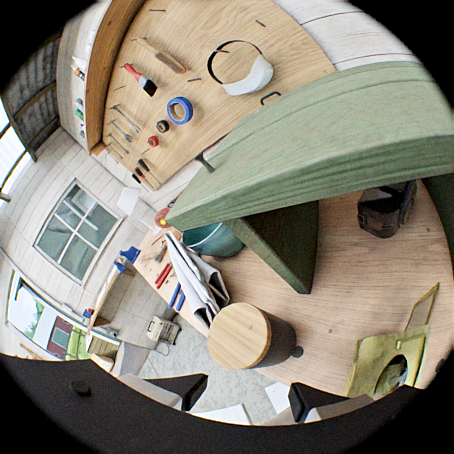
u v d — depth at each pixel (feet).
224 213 0.294
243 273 1.084
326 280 0.661
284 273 0.555
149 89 1.285
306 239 0.679
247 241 0.455
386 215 0.430
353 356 0.343
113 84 1.411
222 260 1.328
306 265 0.649
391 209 0.409
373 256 0.531
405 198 0.371
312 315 0.604
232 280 1.111
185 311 1.223
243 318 0.506
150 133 2.252
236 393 2.441
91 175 4.196
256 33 0.587
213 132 1.834
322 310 0.584
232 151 0.383
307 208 0.752
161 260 2.276
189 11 0.410
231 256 1.283
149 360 4.948
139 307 5.096
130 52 0.895
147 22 0.489
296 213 0.626
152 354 5.109
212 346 0.499
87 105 1.447
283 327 0.523
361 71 0.196
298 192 0.189
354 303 0.491
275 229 0.480
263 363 0.408
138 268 2.918
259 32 0.569
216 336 0.521
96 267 4.265
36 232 2.794
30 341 1.653
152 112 1.828
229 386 2.683
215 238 1.022
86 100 1.318
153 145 2.270
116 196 4.839
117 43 0.692
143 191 4.761
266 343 0.395
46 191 3.049
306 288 0.635
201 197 0.307
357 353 0.326
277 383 2.145
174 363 4.174
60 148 3.224
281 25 0.431
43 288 2.763
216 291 0.921
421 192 0.381
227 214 0.293
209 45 0.809
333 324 0.505
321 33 0.360
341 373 0.326
